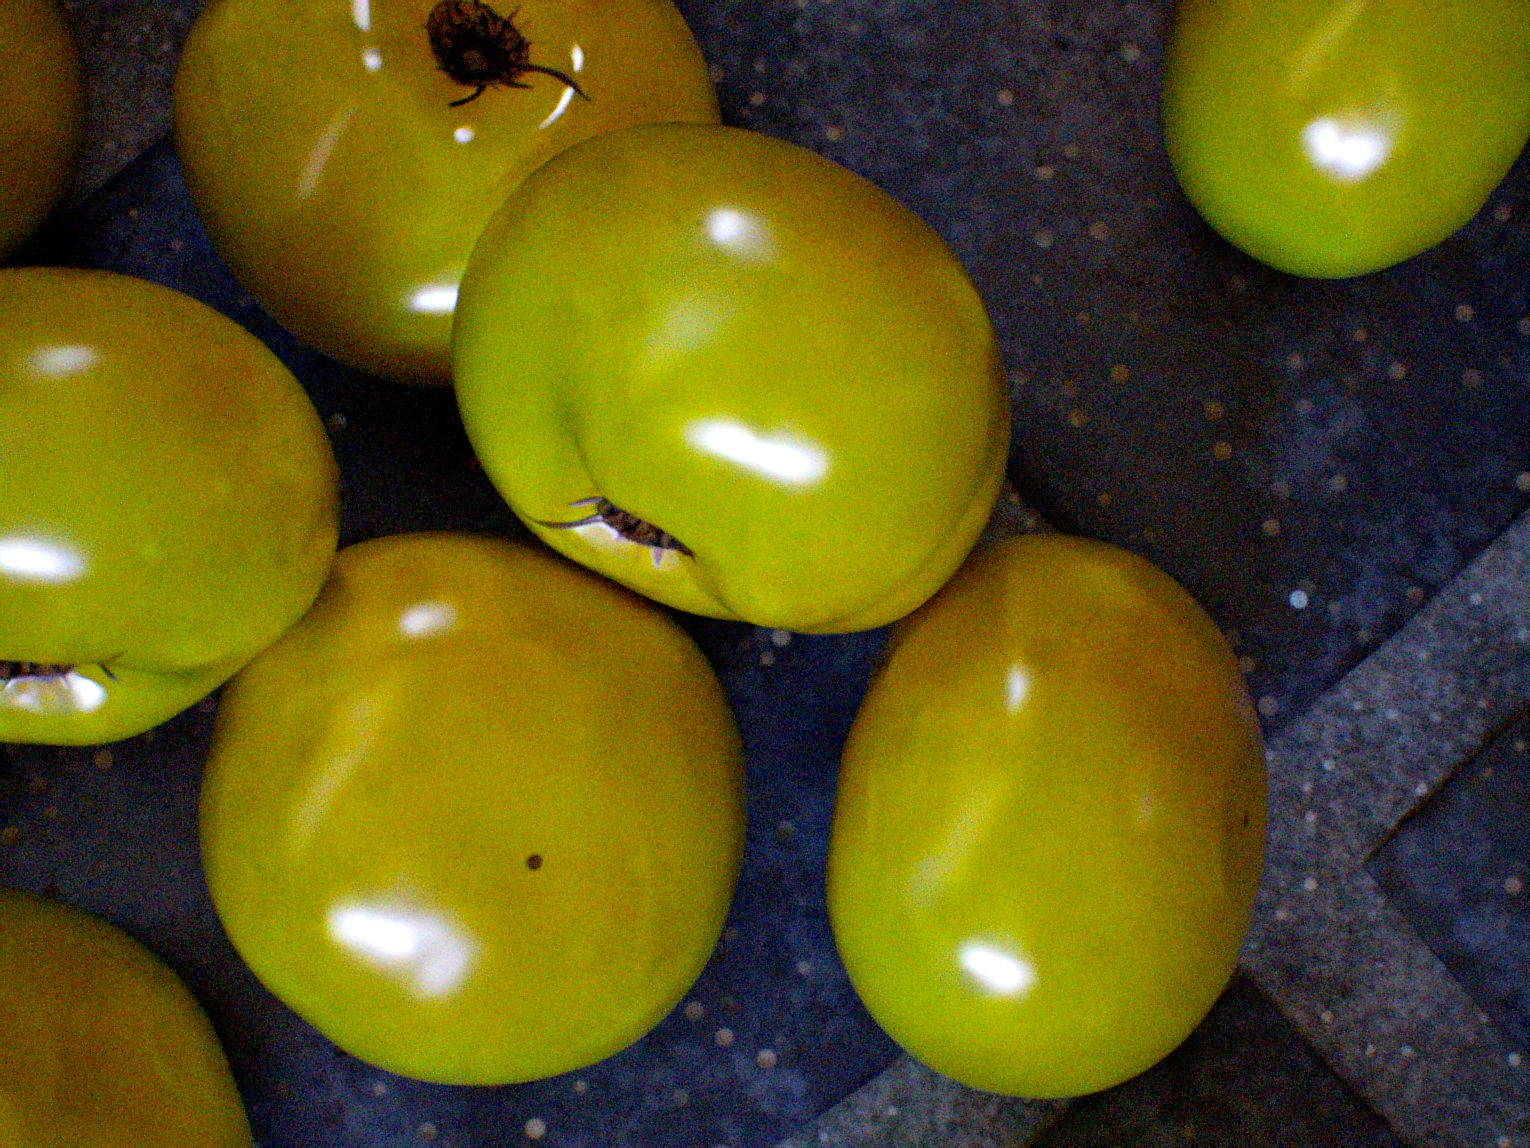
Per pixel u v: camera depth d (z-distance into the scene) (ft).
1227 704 1.797
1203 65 1.869
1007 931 1.706
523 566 1.813
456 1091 1.979
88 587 1.599
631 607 1.834
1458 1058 1.980
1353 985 1.991
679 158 1.680
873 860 1.735
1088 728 1.718
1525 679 2.030
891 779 1.733
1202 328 2.075
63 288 1.632
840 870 1.763
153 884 2.009
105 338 1.607
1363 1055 1.981
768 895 2.002
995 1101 1.979
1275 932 1.999
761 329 1.632
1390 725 2.025
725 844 1.851
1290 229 1.876
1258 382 2.067
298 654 1.776
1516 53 1.816
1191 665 1.779
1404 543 2.042
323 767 1.756
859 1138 1.976
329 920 1.767
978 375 1.681
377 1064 1.844
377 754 1.751
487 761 1.757
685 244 1.645
